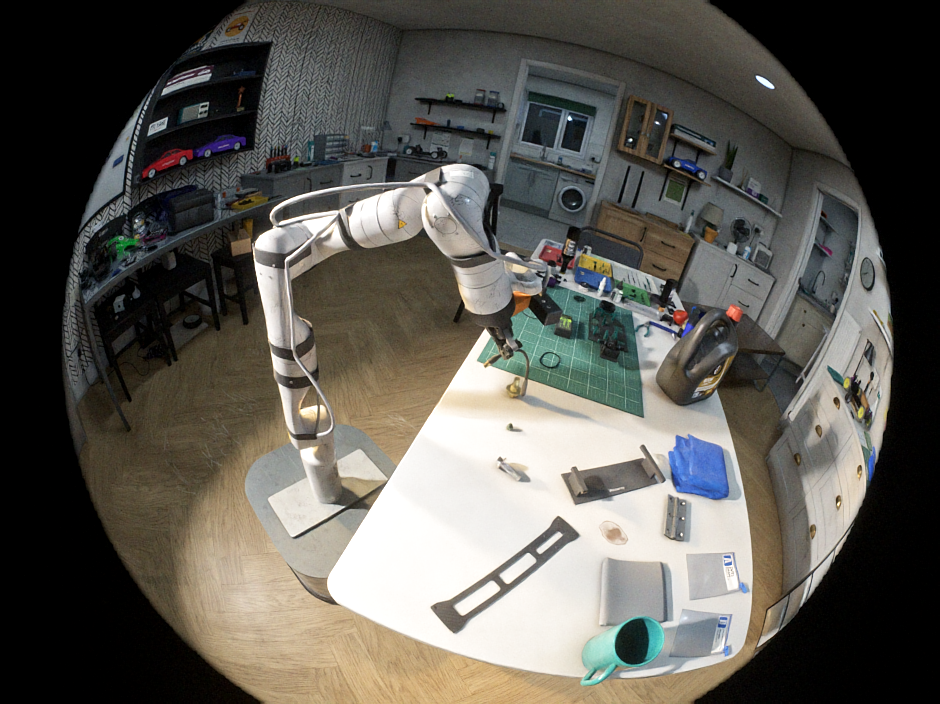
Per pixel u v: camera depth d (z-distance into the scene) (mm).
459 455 610
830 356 1516
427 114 3345
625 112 2672
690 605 388
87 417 887
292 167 2253
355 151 3298
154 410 1219
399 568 420
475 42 2748
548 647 344
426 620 362
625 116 2582
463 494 545
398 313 2356
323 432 735
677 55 1730
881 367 799
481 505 533
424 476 560
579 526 522
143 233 1150
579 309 1172
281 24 1410
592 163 5280
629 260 2044
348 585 379
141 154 909
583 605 403
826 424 1161
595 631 366
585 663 312
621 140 2721
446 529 487
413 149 3279
